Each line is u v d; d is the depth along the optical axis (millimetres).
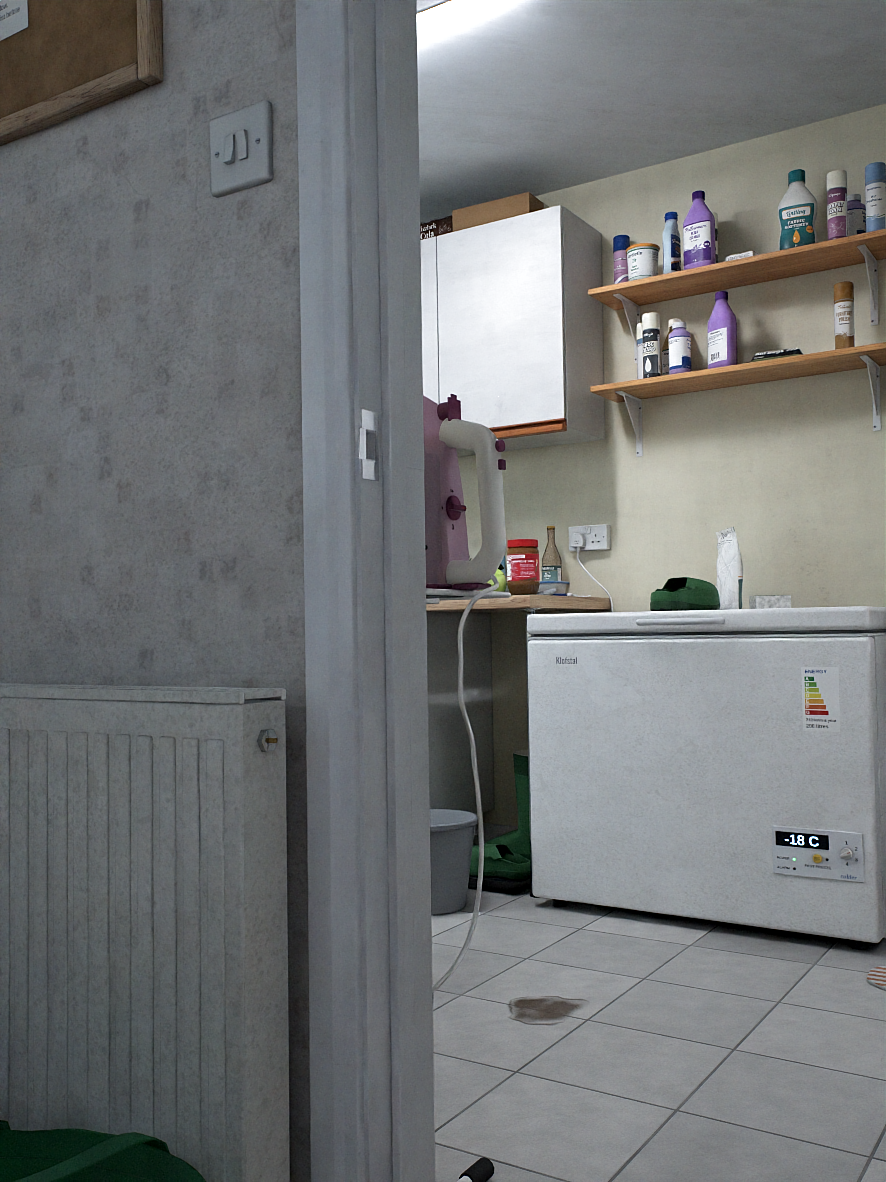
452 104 3252
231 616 1207
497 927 2955
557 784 3122
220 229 1225
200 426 1237
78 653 1344
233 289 1213
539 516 3914
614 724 3029
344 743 1106
